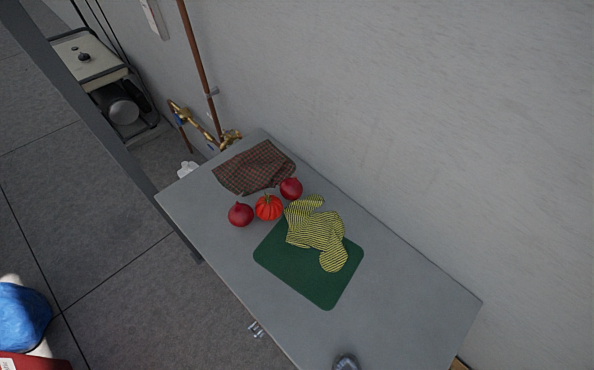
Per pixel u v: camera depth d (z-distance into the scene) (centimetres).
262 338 145.5
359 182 86.7
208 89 116.9
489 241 63.1
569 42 34.4
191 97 153.9
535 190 48.6
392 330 72.4
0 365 98.1
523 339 74.6
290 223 86.9
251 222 88.7
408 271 81.6
